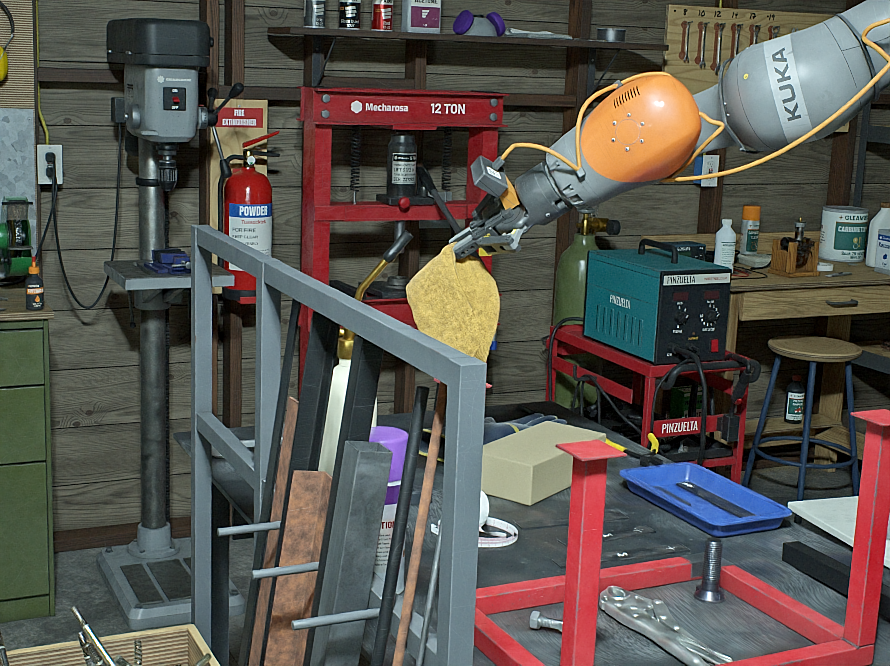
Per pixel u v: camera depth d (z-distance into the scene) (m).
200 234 1.856
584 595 1.278
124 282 3.451
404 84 4.238
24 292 3.672
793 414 5.039
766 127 1.606
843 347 4.643
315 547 1.455
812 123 1.593
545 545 1.802
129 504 4.226
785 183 5.076
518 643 1.439
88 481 4.154
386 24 3.982
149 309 3.782
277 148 4.193
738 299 4.332
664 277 3.801
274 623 1.462
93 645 1.919
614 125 1.660
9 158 3.759
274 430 1.608
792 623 1.558
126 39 3.499
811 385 4.567
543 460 1.971
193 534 1.976
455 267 1.792
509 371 4.725
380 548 1.594
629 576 1.651
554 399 4.481
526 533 1.845
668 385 3.736
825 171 5.147
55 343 4.022
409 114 3.869
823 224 4.931
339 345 1.662
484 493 1.844
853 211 4.850
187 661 1.987
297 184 4.246
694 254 4.687
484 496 1.838
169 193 4.077
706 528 1.865
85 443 4.125
